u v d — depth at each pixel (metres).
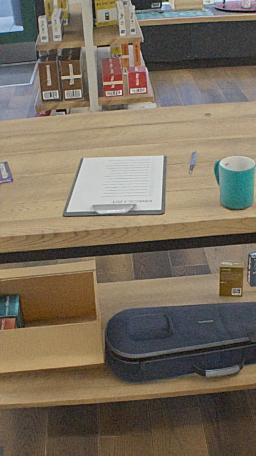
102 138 1.775
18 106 4.615
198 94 4.588
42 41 3.000
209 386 1.720
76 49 3.232
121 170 1.567
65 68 3.058
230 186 1.336
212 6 5.326
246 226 1.346
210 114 1.887
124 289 2.150
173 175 1.534
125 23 3.266
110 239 1.344
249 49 5.094
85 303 2.010
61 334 1.705
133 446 1.811
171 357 1.706
